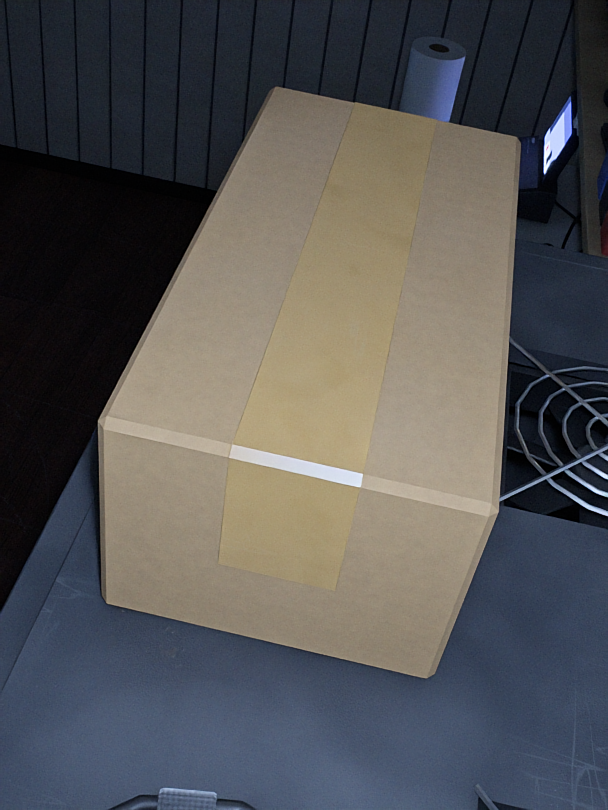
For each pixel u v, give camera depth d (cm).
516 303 56.4
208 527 33.6
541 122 312.3
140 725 34.5
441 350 36.1
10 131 349.4
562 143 192.6
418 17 297.9
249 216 41.0
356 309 37.2
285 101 49.1
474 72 306.0
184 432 31.3
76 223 335.3
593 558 43.0
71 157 351.9
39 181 351.4
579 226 201.4
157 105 332.5
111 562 35.9
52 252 321.5
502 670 38.2
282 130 46.9
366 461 31.4
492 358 36.2
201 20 310.6
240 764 34.0
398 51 305.8
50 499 246.1
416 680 37.3
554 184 197.7
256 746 34.5
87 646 36.5
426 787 34.2
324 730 35.3
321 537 32.8
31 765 33.0
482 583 41.2
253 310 36.4
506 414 51.2
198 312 35.9
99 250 325.7
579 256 61.0
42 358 283.6
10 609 38.2
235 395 32.9
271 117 47.7
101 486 33.5
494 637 39.2
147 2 310.0
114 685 35.5
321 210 42.0
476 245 41.7
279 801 33.2
